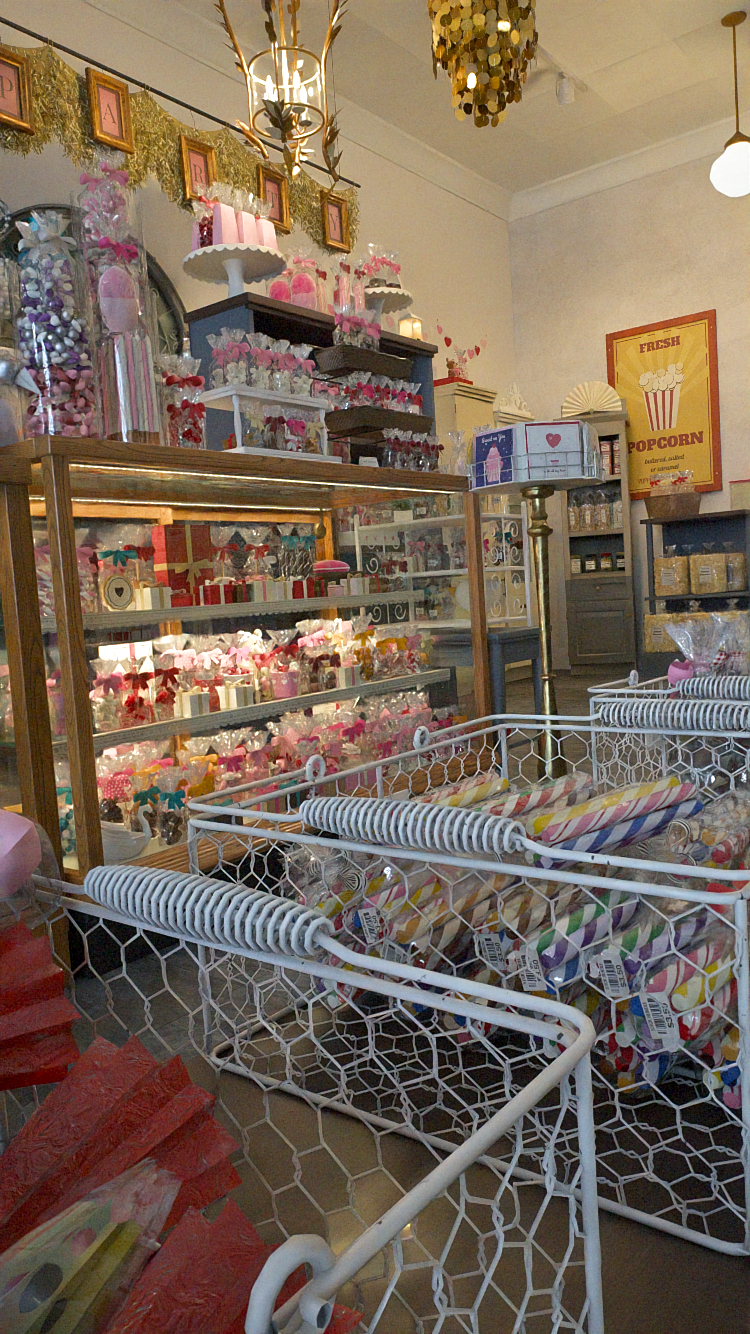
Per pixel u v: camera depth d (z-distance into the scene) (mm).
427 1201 173
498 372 7289
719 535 6644
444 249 6713
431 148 6376
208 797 540
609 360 6990
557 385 7294
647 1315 328
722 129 6303
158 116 3687
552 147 6501
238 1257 223
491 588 3107
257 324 3633
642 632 7079
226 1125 464
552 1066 214
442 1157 426
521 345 7447
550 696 2705
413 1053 516
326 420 2698
